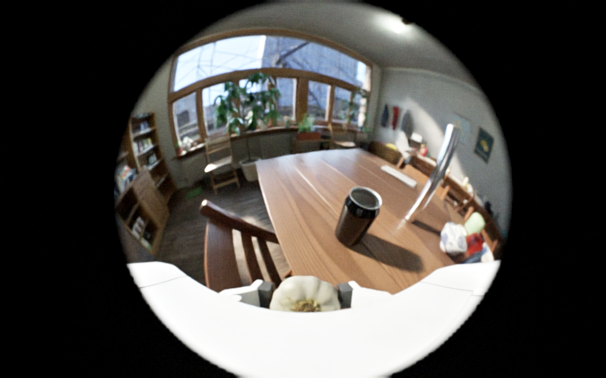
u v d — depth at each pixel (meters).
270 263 0.317
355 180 0.446
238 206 1.281
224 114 0.981
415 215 0.251
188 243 0.714
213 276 0.129
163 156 0.850
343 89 2.104
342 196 0.360
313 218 0.285
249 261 0.251
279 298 0.051
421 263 0.166
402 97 1.907
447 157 0.135
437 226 0.250
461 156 1.081
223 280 0.142
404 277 0.151
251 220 1.140
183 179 1.443
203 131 1.292
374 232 0.253
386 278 0.159
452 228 0.155
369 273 0.174
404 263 0.178
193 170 1.438
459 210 0.710
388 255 0.201
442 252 0.169
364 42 0.805
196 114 1.032
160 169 0.878
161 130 0.598
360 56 1.422
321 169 0.500
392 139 2.856
